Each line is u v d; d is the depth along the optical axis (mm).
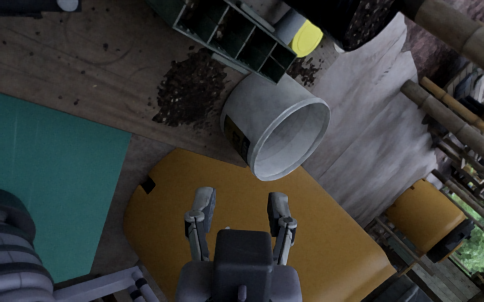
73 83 403
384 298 1323
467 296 8916
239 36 365
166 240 1488
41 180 651
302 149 692
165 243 1493
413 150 4320
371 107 2558
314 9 365
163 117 526
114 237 1735
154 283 2412
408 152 4234
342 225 1500
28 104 536
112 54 407
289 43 551
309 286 1289
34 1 269
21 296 522
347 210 4428
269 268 133
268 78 431
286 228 214
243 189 1453
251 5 480
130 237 1684
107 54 404
